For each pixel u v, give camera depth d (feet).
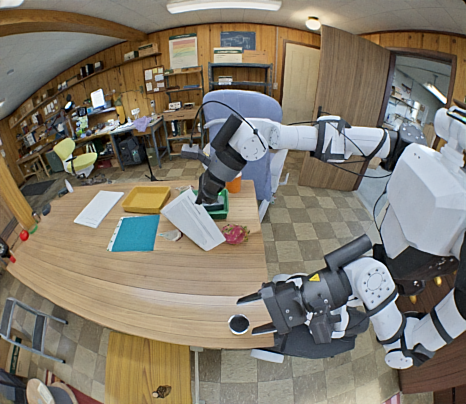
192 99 8.315
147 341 1.832
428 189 0.554
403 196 0.832
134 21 3.544
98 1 1.363
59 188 7.808
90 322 2.902
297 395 1.930
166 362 1.635
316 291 0.828
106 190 3.009
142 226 2.271
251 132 1.170
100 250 1.933
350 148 1.306
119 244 2.017
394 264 0.897
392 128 8.058
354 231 5.181
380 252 1.256
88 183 6.909
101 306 1.371
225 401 1.965
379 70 3.255
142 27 4.403
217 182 1.493
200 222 1.855
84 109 6.831
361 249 0.811
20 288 2.810
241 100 3.085
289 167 8.497
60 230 2.152
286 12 3.656
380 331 0.687
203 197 1.519
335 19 3.095
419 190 0.644
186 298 1.558
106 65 6.214
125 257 1.886
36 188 8.193
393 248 0.915
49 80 5.490
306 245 4.883
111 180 7.956
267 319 1.391
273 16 4.262
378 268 0.664
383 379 1.555
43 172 9.687
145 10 2.930
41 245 1.853
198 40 6.016
